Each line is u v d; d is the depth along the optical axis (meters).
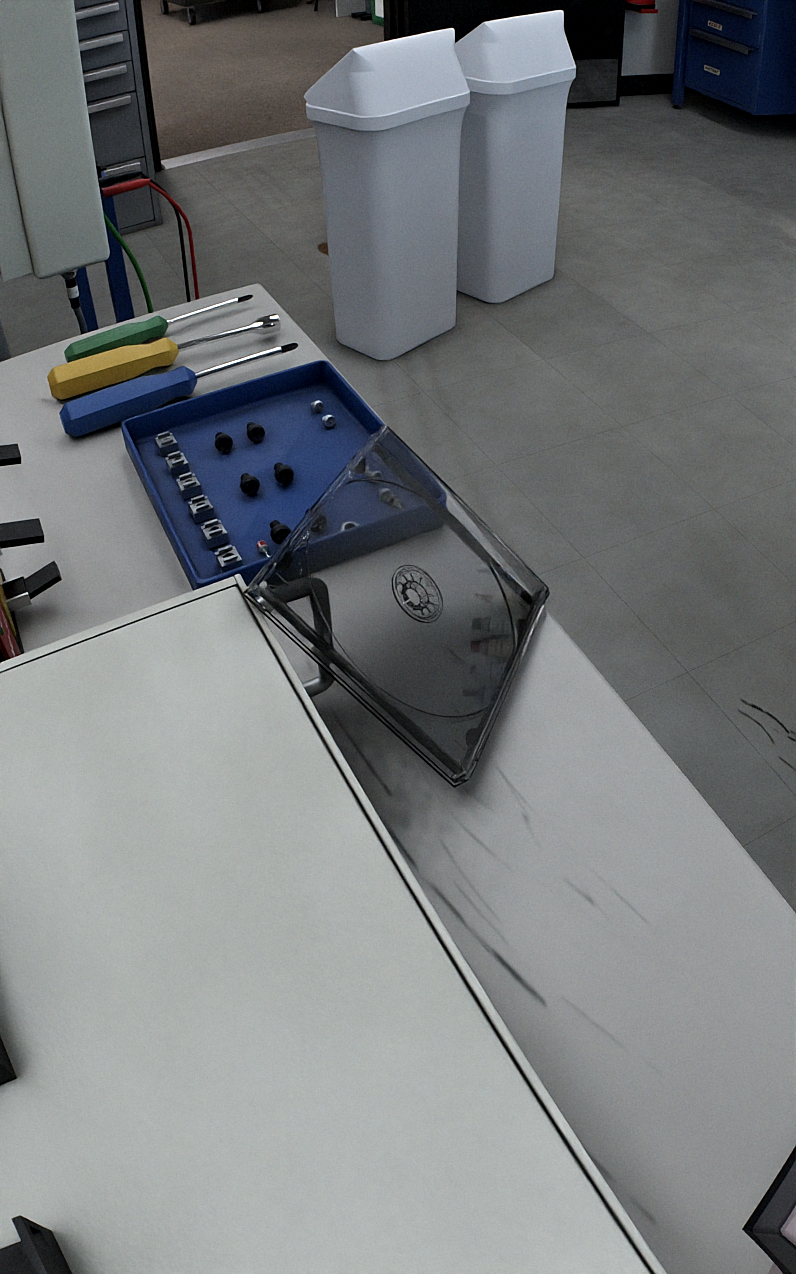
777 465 1.935
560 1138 0.260
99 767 0.353
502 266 2.324
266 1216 0.243
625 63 3.758
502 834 0.434
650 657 1.578
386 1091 0.271
